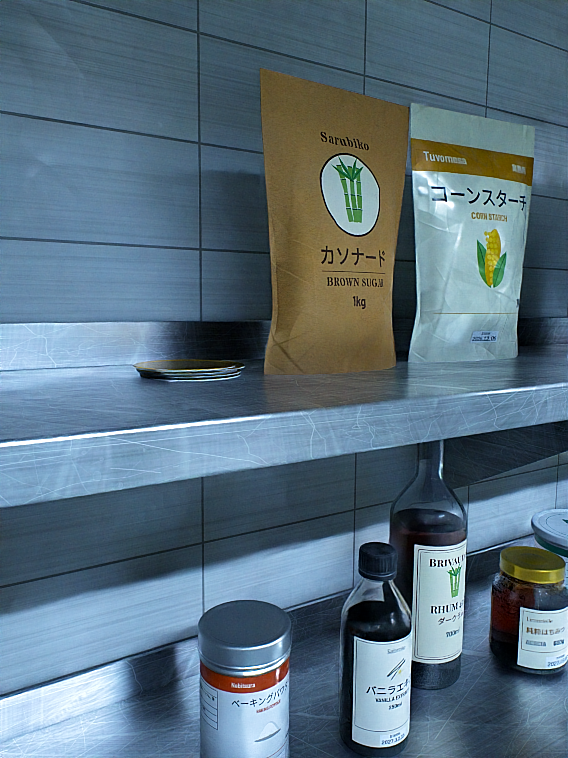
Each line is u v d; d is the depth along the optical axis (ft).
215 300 1.987
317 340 1.607
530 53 2.652
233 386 1.384
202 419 0.996
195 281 1.943
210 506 2.057
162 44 1.810
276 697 1.602
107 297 1.802
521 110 2.661
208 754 1.624
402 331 2.405
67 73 1.682
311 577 2.318
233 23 1.921
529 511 2.994
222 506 2.082
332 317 1.605
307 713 1.888
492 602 2.197
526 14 2.613
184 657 2.043
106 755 1.711
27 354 1.684
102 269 1.786
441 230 1.940
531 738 1.790
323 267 1.585
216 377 1.523
